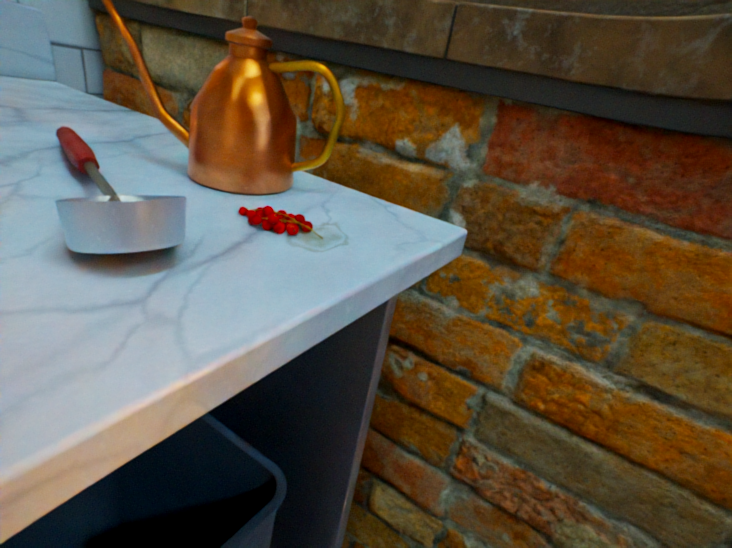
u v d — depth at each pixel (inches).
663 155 16.98
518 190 20.35
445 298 23.78
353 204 18.93
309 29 23.10
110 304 9.99
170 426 8.43
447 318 23.75
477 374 23.77
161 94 31.76
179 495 28.79
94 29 34.49
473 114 20.36
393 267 14.05
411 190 22.79
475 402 24.48
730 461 18.64
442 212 22.40
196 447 26.19
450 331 23.88
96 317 9.51
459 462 25.84
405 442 27.82
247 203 16.99
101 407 7.45
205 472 26.32
